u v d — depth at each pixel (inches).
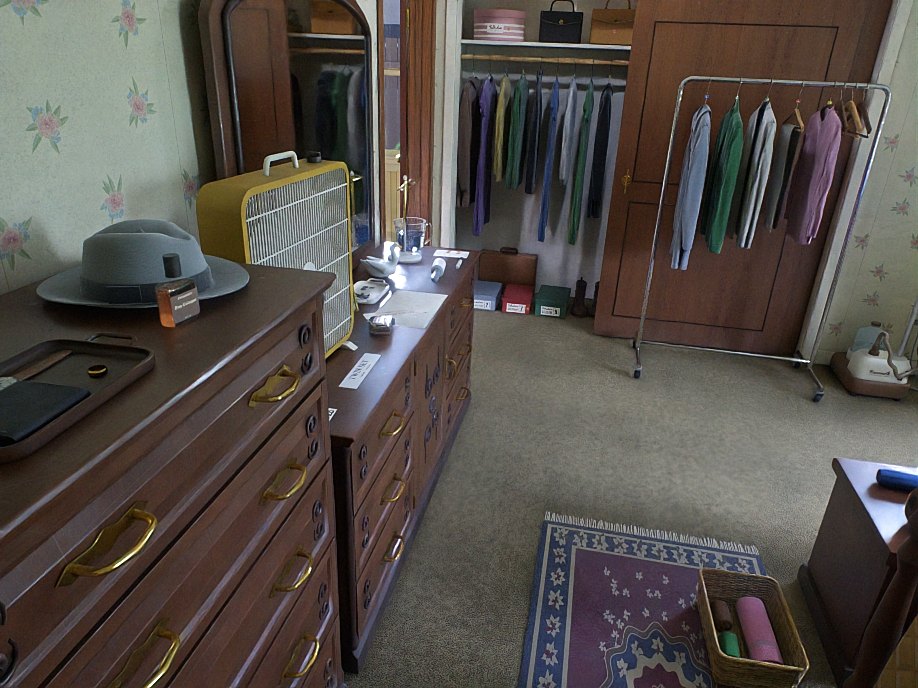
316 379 50.46
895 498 73.42
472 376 141.13
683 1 132.03
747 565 90.27
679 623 80.38
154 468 31.85
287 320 43.39
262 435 42.56
